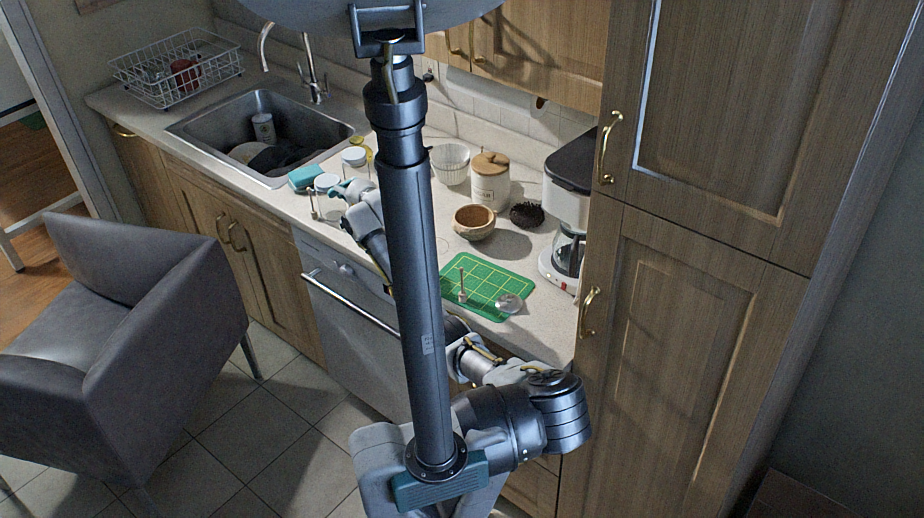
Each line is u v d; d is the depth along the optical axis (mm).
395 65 599
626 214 1276
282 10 577
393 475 976
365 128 2422
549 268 1797
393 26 618
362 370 2405
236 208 2396
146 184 2860
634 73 1109
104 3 2585
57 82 2565
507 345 1686
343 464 2477
